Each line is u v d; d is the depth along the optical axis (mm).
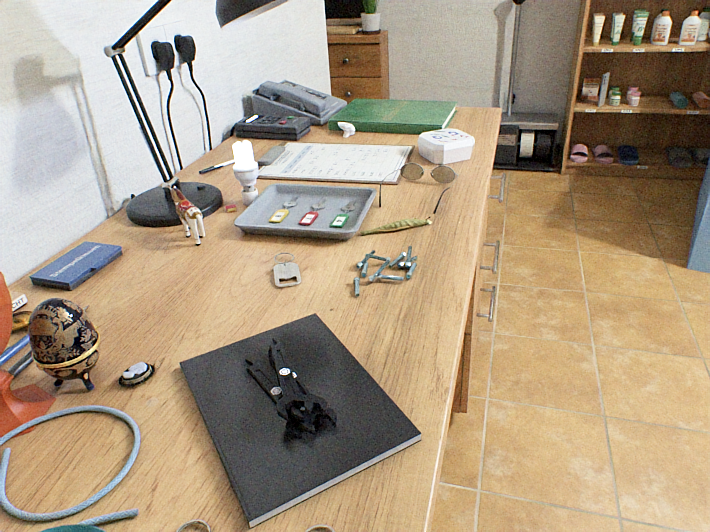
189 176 1142
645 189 2808
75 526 424
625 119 3058
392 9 3121
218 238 890
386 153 1198
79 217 939
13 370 614
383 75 3158
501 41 3057
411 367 600
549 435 1463
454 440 1463
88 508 466
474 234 861
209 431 522
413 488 468
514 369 1691
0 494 476
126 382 592
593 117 3096
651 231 2420
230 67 1382
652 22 2800
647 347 1752
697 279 2074
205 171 1151
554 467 1376
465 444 1450
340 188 996
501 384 1637
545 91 3127
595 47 2693
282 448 499
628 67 2927
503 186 1357
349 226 900
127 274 803
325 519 446
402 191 1023
